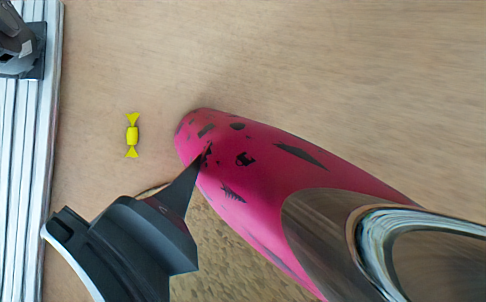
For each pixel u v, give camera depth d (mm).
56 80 287
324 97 172
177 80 235
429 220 52
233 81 203
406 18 170
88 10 303
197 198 184
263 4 204
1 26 169
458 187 150
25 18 306
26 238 233
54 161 273
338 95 170
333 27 180
